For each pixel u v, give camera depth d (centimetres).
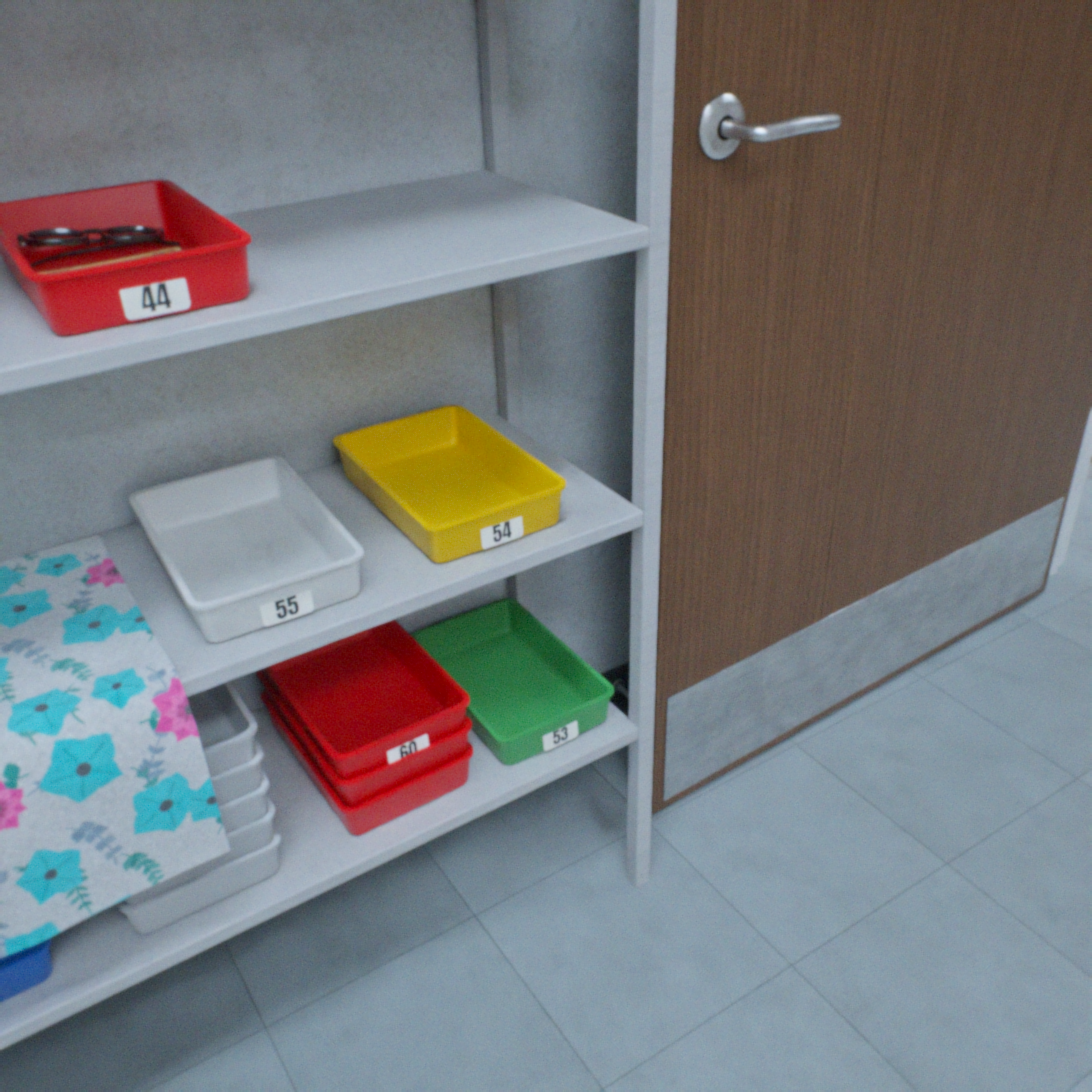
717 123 115.6
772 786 171.5
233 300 90.0
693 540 143.7
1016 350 170.5
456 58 122.2
